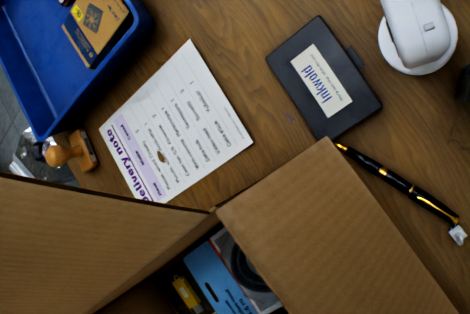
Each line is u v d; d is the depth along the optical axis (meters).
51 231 0.198
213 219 0.301
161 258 0.312
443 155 0.341
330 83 0.366
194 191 0.483
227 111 0.437
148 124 0.500
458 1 0.312
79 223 0.201
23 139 0.968
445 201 0.346
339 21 0.366
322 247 0.261
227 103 0.435
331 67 0.363
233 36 0.423
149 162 0.509
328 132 0.375
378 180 0.374
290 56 0.380
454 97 0.328
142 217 0.217
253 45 0.414
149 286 0.526
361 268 0.269
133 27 0.425
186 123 0.471
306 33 0.369
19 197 0.166
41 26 0.569
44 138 0.534
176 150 0.485
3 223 0.178
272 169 0.428
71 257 0.230
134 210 0.208
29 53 0.593
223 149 0.451
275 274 0.230
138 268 0.277
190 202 0.489
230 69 0.432
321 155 0.314
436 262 0.358
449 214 0.334
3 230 0.183
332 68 0.363
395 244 0.304
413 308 0.274
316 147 0.317
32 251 0.209
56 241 0.208
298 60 0.377
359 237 0.286
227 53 0.430
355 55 0.358
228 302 0.449
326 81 0.367
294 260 0.243
